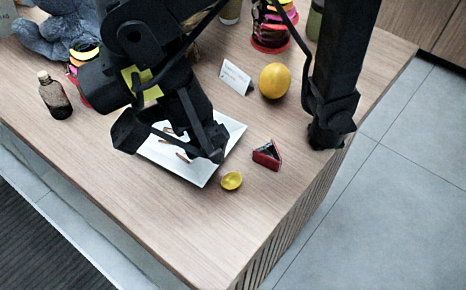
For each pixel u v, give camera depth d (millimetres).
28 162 1321
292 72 784
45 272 1326
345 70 505
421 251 1389
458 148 1661
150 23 357
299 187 627
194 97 455
